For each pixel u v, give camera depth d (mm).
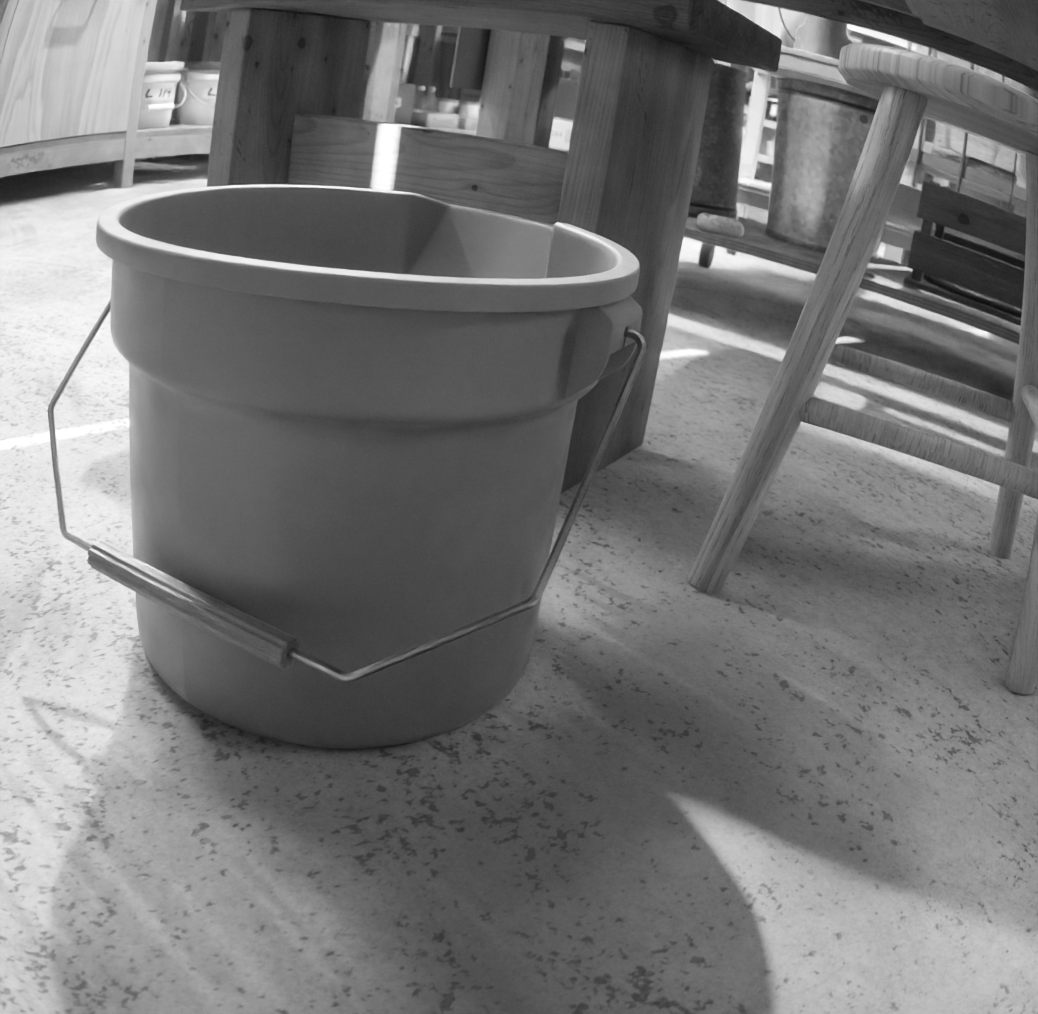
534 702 564
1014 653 637
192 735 486
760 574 760
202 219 561
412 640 470
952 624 725
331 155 953
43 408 860
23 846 382
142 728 482
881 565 810
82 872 380
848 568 794
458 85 1487
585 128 705
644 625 663
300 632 454
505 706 556
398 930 391
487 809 473
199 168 2775
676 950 398
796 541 830
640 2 621
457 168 879
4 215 1850
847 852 468
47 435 804
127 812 423
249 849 420
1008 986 362
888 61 569
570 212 735
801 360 655
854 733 572
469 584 474
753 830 481
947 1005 358
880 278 1508
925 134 2604
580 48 3888
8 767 428
